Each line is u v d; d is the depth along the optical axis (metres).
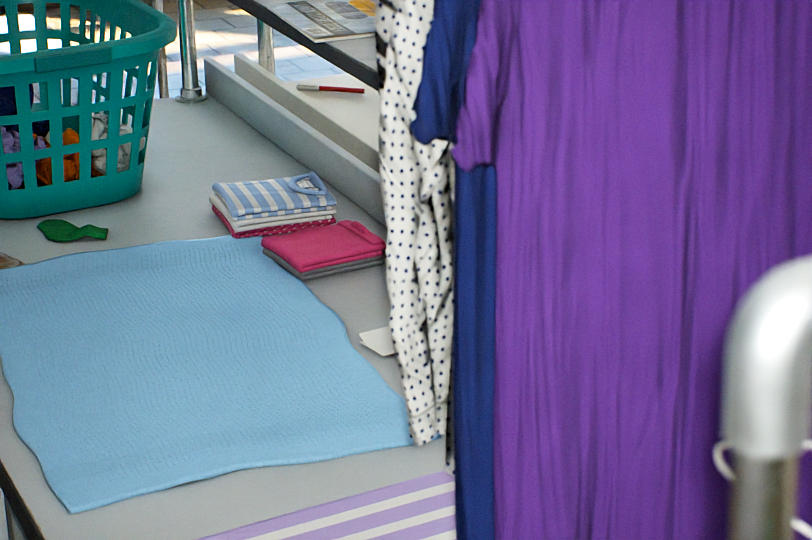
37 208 3.100
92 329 2.650
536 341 1.496
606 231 1.490
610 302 1.512
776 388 0.600
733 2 1.464
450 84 1.470
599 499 1.569
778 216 1.540
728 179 1.517
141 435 2.331
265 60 3.782
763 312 0.599
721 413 1.585
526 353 1.497
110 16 3.358
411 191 1.577
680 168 1.488
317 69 7.425
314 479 2.221
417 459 2.263
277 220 2.983
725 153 1.506
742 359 0.602
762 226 1.539
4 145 3.147
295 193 3.026
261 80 3.667
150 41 3.040
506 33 1.396
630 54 1.441
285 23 2.481
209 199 3.084
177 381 2.480
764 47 1.487
